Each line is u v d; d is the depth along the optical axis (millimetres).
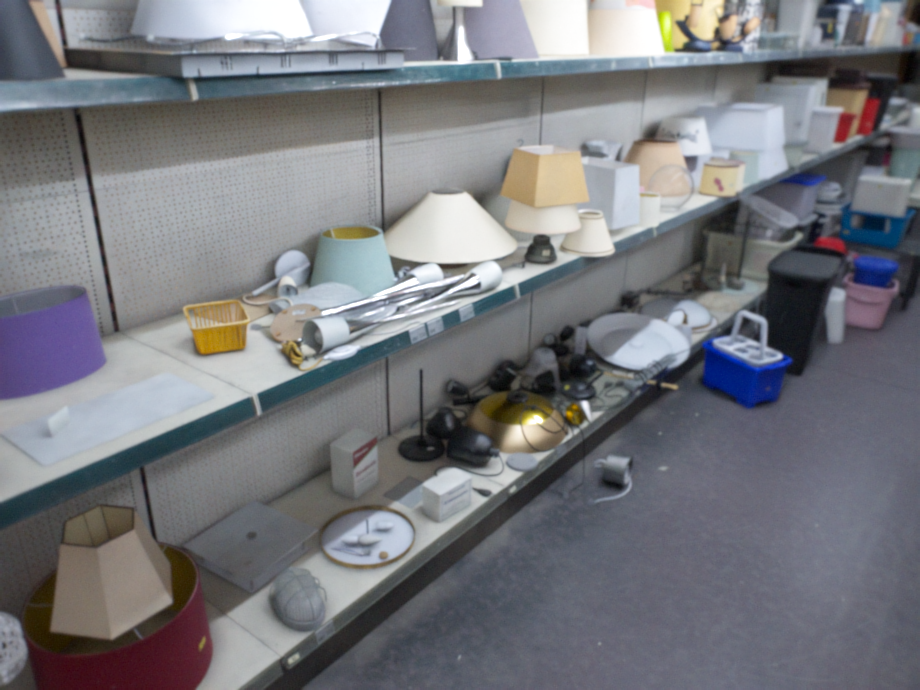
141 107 1836
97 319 1886
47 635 1851
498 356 3627
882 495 2939
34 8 1465
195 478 2257
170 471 2178
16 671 1789
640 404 3525
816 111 4844
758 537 2684
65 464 1350
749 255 5098
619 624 2282
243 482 2533
